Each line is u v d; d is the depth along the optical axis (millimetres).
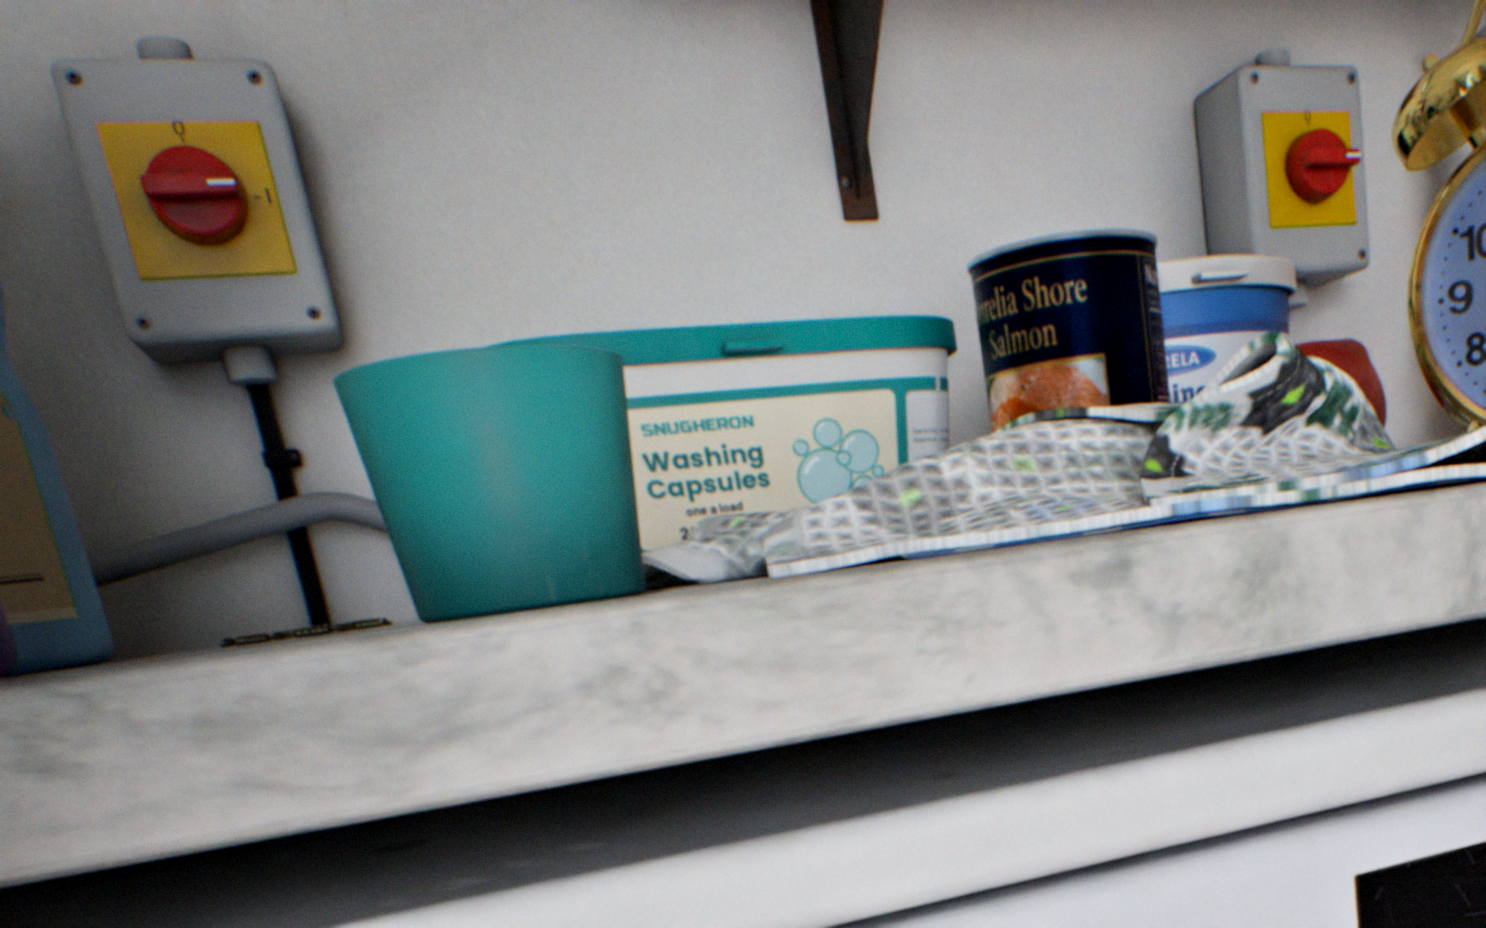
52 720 209
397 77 712
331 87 701
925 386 636
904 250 834
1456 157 979
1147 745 330
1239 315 676
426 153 723
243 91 637
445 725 232
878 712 262
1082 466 403
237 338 658
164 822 218
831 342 603
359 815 231
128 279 633
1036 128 852
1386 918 342
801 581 254
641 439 580
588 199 759
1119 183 881
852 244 821
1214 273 650
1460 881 349
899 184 825
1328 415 410
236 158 640
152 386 695
